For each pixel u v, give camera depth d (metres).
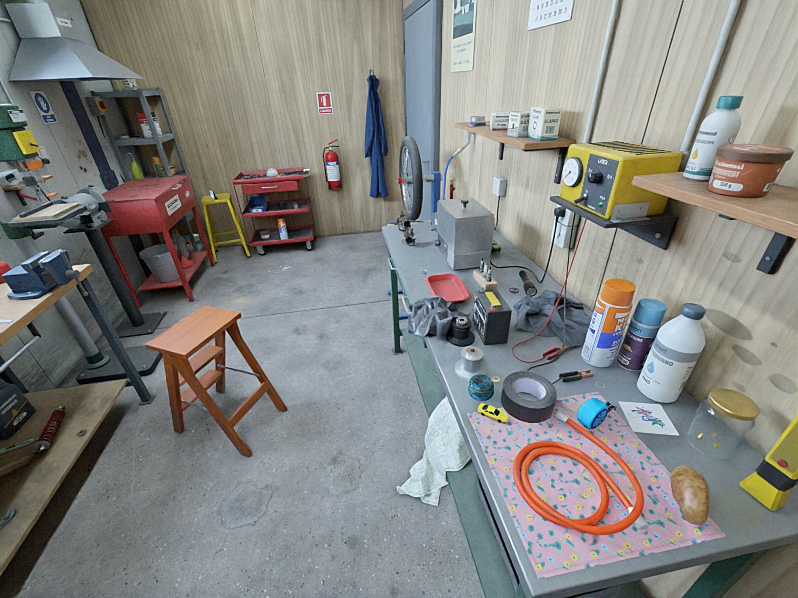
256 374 2.008
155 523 1.593
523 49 1.508
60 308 2.210
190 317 1.812
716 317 0.847
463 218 1.454
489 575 1.207
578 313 1.241
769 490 0.672
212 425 2.045
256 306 3.137
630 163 0.834
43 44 2.395
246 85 3.588
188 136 3.724
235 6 3.276
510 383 0.918
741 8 0.721
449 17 2.296
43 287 1.537
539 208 1.536
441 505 1.610
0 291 1.591
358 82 3.734
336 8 3.403
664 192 0.726
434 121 2.738
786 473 0.642
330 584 1.373
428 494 1.650
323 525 1.557
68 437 1.766
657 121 0.936
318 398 2.188
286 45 3.481
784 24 0.658
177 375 1.728
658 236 0.958
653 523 0.670
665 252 0.960
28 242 2.011
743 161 0.611
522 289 1.422
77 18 3.033
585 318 1.219
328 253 4.054
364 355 2.515
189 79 3.488
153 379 2.393
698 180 0.736
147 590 1.380
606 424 0.862
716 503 0.697
